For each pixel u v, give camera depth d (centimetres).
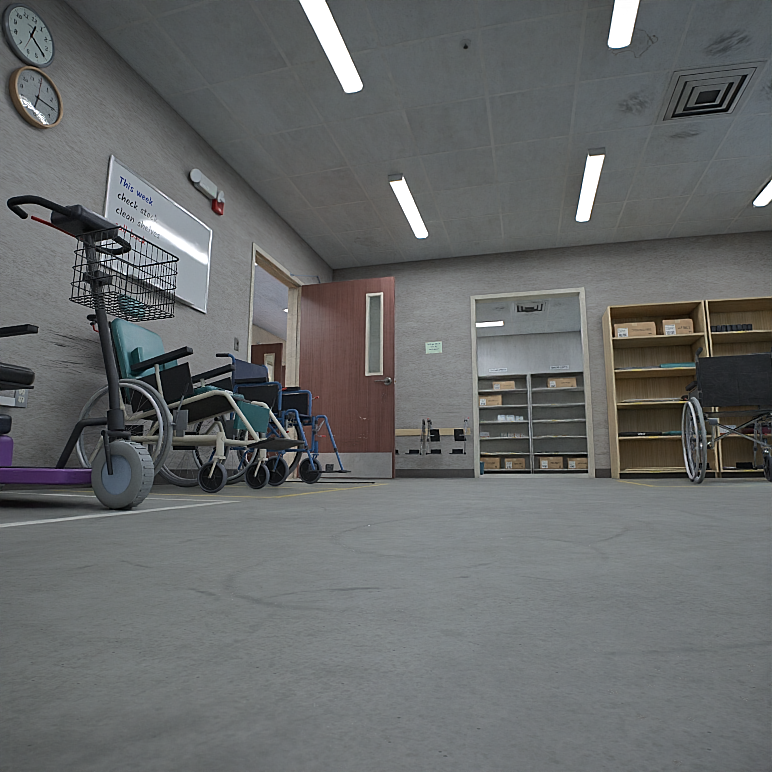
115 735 23.7
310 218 545.3
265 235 506.6
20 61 248.7
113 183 310.9
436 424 622.3
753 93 345.8
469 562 70.5
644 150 418.7
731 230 559.4
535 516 135.1
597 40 307.0
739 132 389.8
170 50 315.4
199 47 313.8
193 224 390.5
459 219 547.1
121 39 304.8
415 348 642.6
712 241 570.1
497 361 1027.8
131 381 256.9
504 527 111.2
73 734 23.6
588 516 133.5
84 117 290.2
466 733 24.6
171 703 27.4
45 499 184.3
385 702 28.1
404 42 312.1
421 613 45.8
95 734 23.7
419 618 44.3
